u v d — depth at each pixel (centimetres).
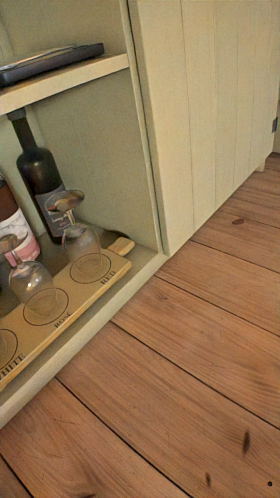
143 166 47.0
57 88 30.4
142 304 61.0
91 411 47.8
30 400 48.6
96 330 56.8
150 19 33.9
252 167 79.3
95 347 55.0
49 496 36.9
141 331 56.1
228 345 51.0
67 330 48.3
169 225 54.9
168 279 65.2
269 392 43.7
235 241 71.1
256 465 36.4
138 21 33.1
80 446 41.9
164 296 61.7
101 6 33.6
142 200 52.5
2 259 64.7
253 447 38.2
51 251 65.3
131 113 41.8
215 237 73.4
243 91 59.9
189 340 53.0
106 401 46.9
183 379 47.7
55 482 38.3
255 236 71.3
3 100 26.6
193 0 38.4
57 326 45.8
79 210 71.1
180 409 44.1
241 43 52.7
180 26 38.4
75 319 48.1
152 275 66.9
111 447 41.3
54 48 40.9
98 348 54.7
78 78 31.9
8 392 41.2
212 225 77.2
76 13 36.5
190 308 58.3
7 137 56.0
